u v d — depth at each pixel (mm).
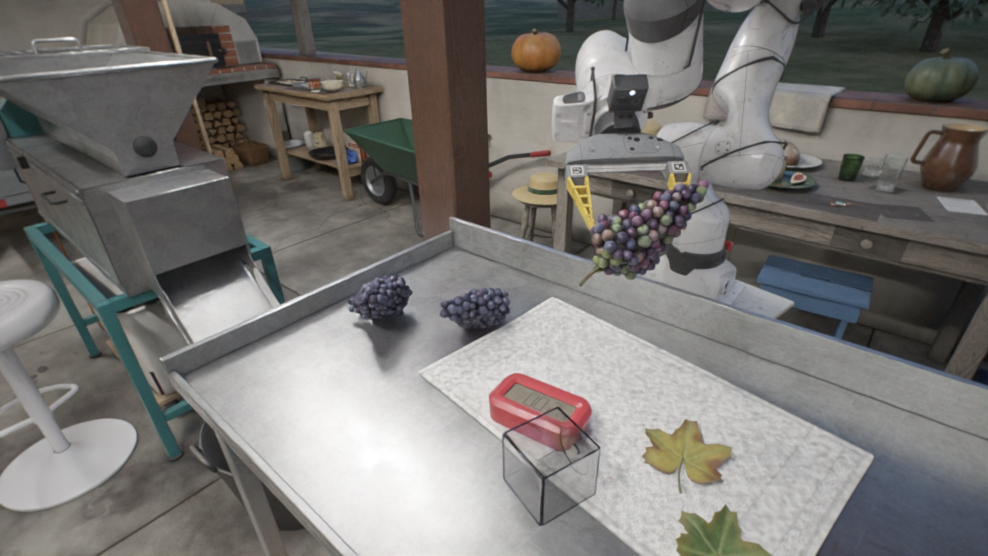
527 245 1034
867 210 1676
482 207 1338
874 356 690
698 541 518
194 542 1498
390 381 769
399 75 3807
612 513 557
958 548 518
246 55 4822
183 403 1750
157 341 1782
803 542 523
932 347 2144
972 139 1706
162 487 1673
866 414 686
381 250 3254
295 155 4473
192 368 800
